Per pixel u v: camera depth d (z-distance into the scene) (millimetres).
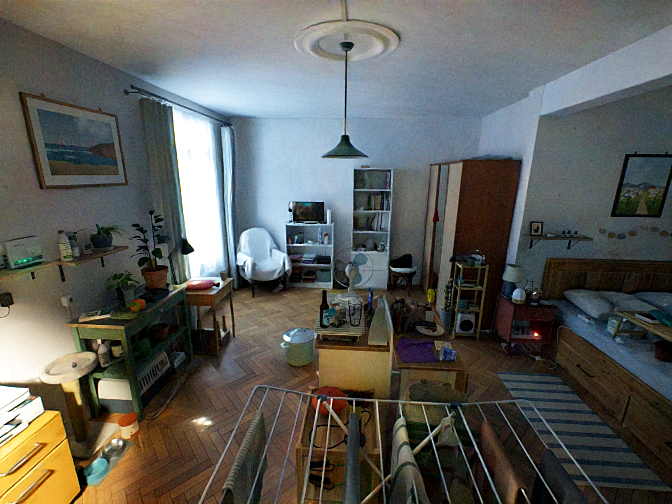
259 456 1069
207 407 2440
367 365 1796
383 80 2760
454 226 3455
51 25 1778
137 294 2611
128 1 1520
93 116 2285
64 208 2093
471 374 2874
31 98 1850
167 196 2931
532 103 3022
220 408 2431
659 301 2872
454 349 1944
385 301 2073
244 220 5131
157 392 2583
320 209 4784
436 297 4124
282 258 4702
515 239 3276
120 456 2010
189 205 3508
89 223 2292
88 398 2273
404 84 2876
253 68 2476
